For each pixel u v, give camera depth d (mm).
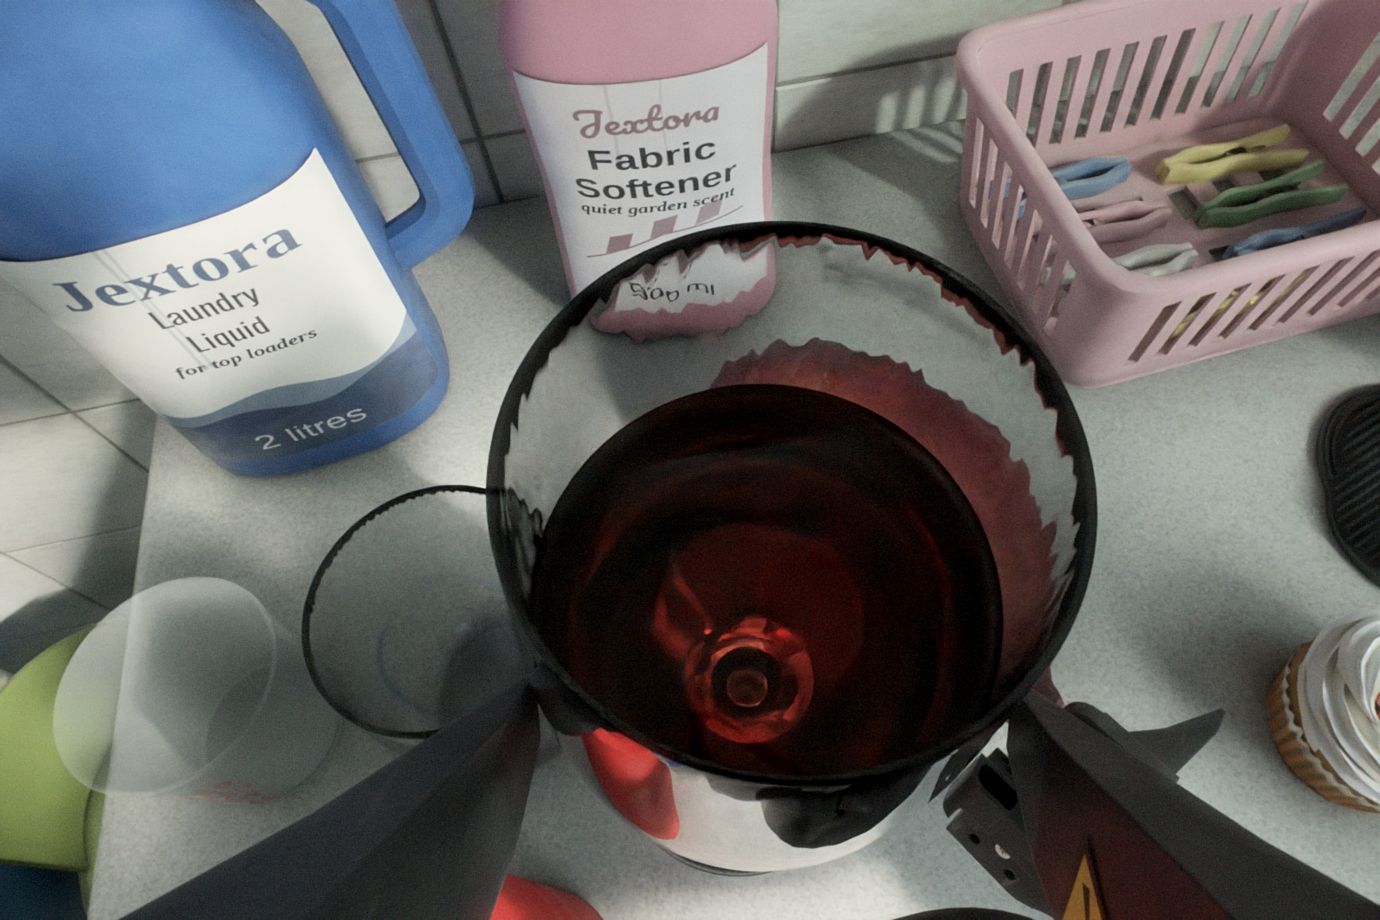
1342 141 450
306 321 329
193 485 407
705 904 311
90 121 249
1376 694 288
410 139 324
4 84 237
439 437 412
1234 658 343
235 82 264
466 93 428
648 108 310
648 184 342
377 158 449
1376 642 292
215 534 394
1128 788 91
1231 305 362
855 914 307
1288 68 455
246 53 268
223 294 305
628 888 315
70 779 708
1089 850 94
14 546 682
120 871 328
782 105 468
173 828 334
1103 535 370
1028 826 110
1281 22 432
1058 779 100
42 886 785
